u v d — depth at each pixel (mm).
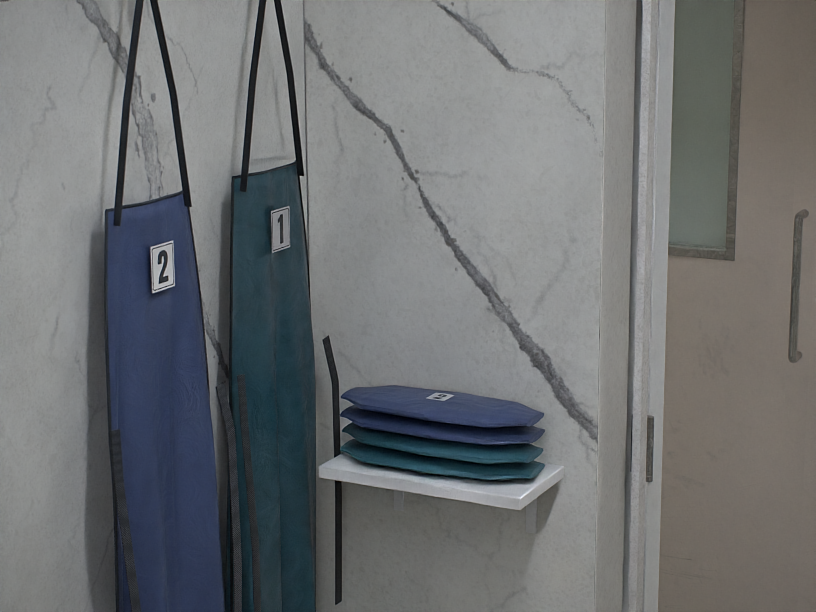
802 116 3556
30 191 2072
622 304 2549
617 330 2541
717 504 3815
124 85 2216
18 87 2035
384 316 2632
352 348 2669
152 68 2266
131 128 2238
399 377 2642
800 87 3546
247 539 2520
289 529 2625
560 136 2442
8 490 2091
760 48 3567
